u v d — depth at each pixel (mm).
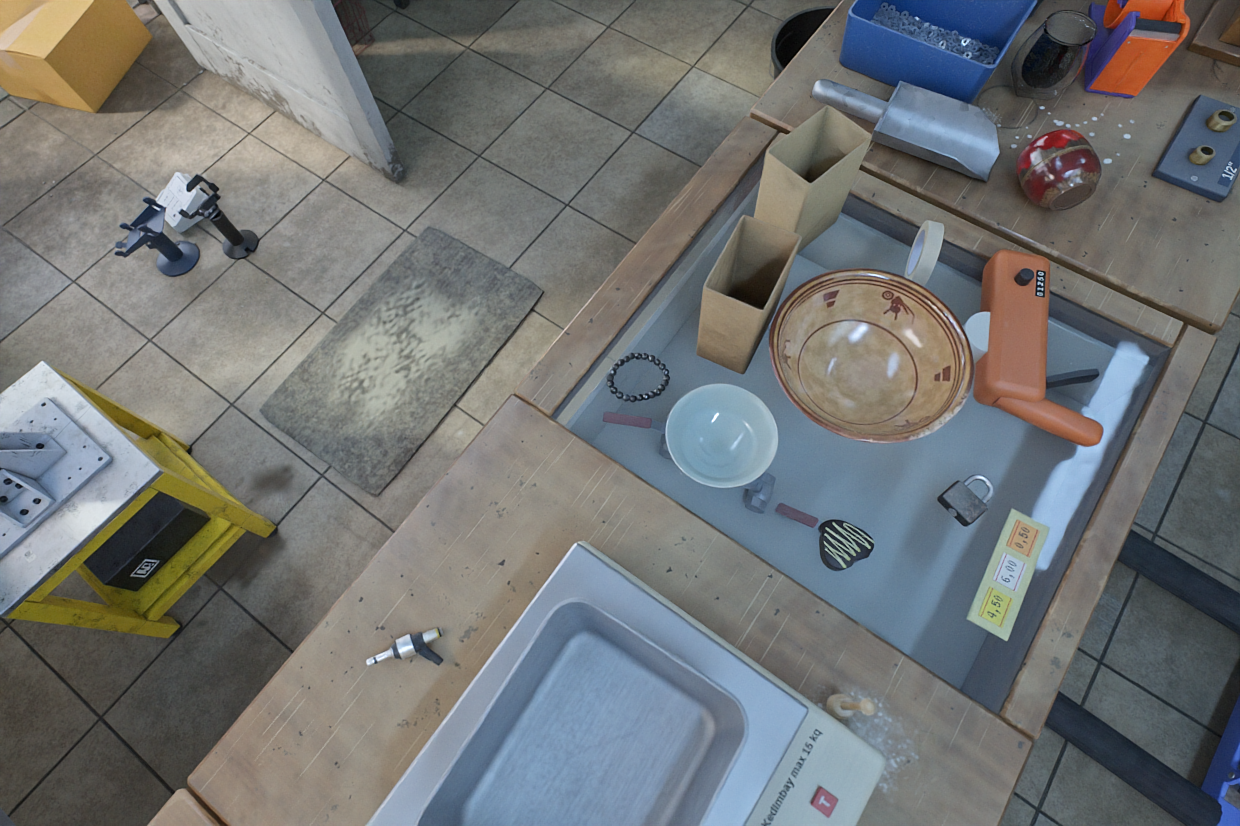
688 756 573
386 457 1770
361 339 1912
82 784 1505
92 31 2240
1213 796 1352
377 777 667
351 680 703
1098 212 896
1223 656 1518
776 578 727
